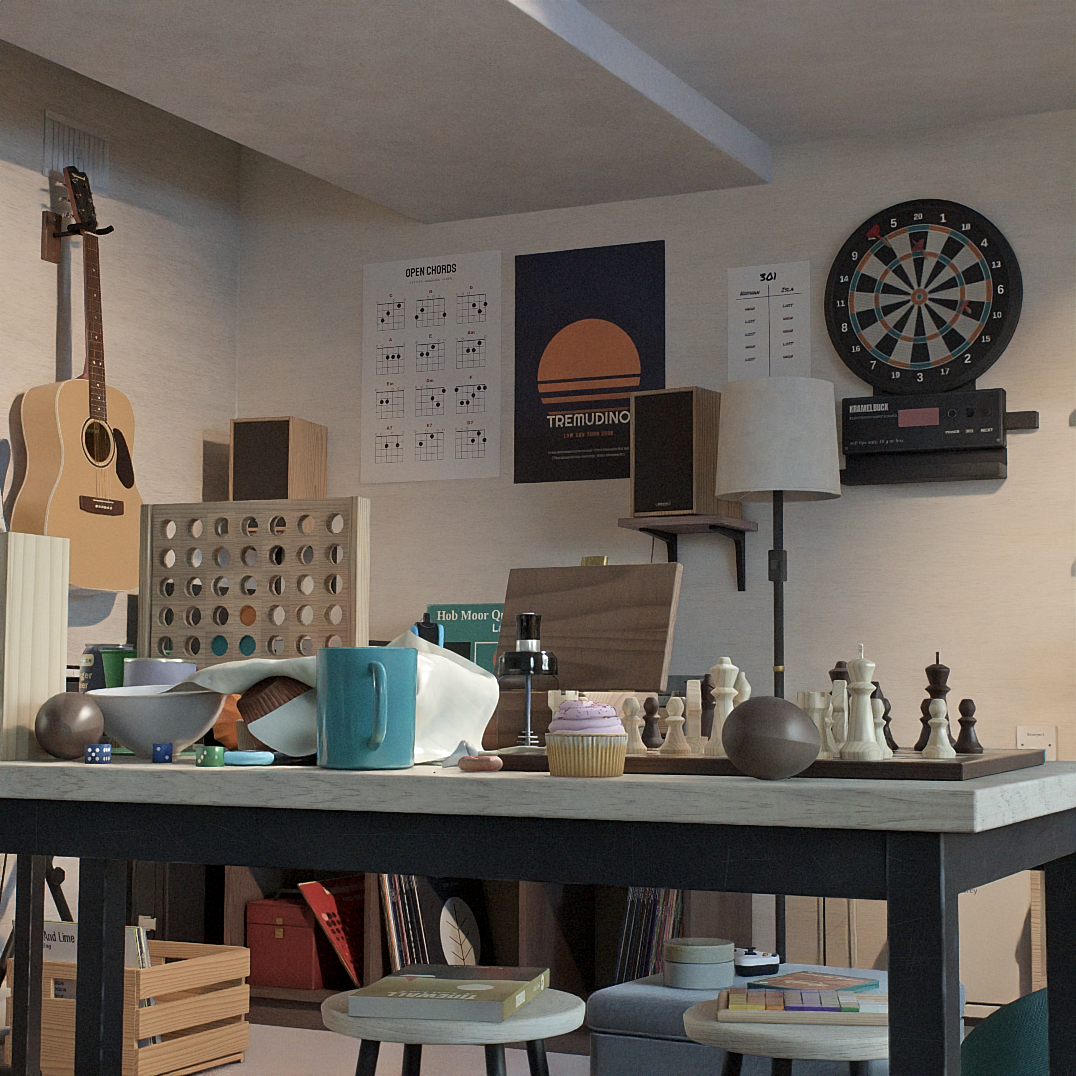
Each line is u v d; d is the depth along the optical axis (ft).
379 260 17.109
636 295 15.955
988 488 14.547
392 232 17.071
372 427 16.991
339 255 17.301
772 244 15.471
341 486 17.102
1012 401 14.518
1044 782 4.720
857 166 15.205
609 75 12.818
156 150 16.739
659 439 14.902
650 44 13.089
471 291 16.653
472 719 5.667
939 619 14.635
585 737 4.635
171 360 16.829
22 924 12.248
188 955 14.201
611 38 12.751
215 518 6.811
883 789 4.208
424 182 15.534
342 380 17.183
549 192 15.826
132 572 15.266
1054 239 14.472
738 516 15.209
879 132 15.116
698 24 12.693
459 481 16.575
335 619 17.022
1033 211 14.559
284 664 5.459
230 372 17.609
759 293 15.480
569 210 16.307
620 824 4.610
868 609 14.887
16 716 5.598
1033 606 14.330
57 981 13.280
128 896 16.063
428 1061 14.009
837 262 15.091
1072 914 5.696
